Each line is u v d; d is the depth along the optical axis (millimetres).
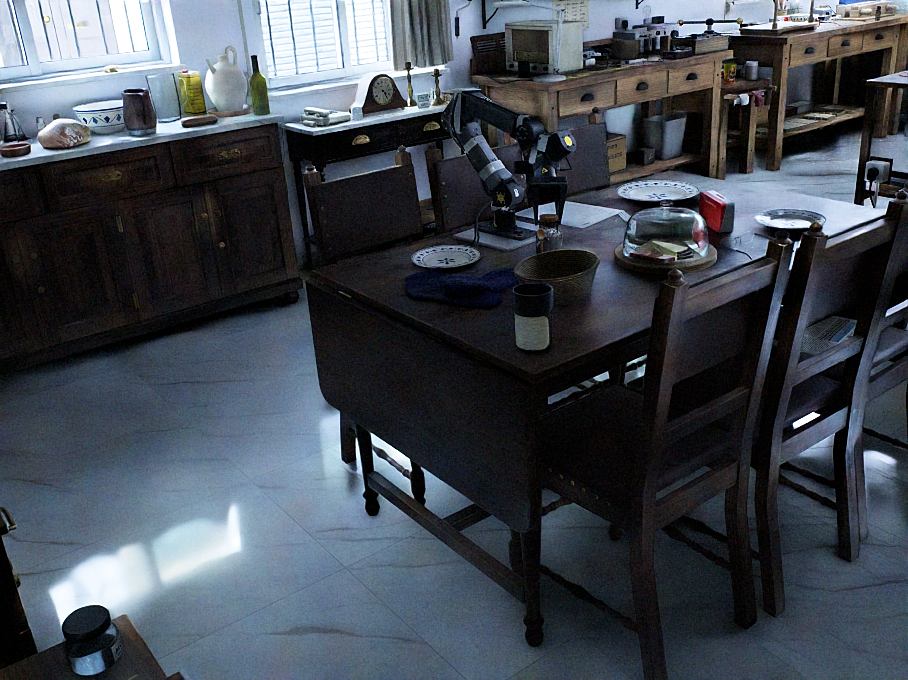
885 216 2003
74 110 3762
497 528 2580
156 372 3722
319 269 2429
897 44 6633
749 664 2044
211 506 2777
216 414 3342
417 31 4750
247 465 2989
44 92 3846
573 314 2026
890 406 3086
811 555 2384
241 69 4339
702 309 1681
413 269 2381
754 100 5955
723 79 5999
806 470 2505
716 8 6266
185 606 2350
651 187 2954
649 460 1775
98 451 3139
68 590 2441
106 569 2517
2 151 3451
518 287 1856
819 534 2464
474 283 2145
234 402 3424
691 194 2814
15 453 3163
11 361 3624
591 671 2054
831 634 2115
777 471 2085
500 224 2564
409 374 2110
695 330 1755
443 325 2014
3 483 2980
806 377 2031
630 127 6078
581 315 2018
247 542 2593
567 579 2355
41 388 3647
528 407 1777
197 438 3181
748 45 6048
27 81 3870
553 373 1793
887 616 2158
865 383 2289
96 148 3565
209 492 2851
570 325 1970
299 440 3123
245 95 4090
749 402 1941
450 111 2486
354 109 4457
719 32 6213
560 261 2207
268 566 2484
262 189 4074
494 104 2416
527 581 2064
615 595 2287
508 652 2126
